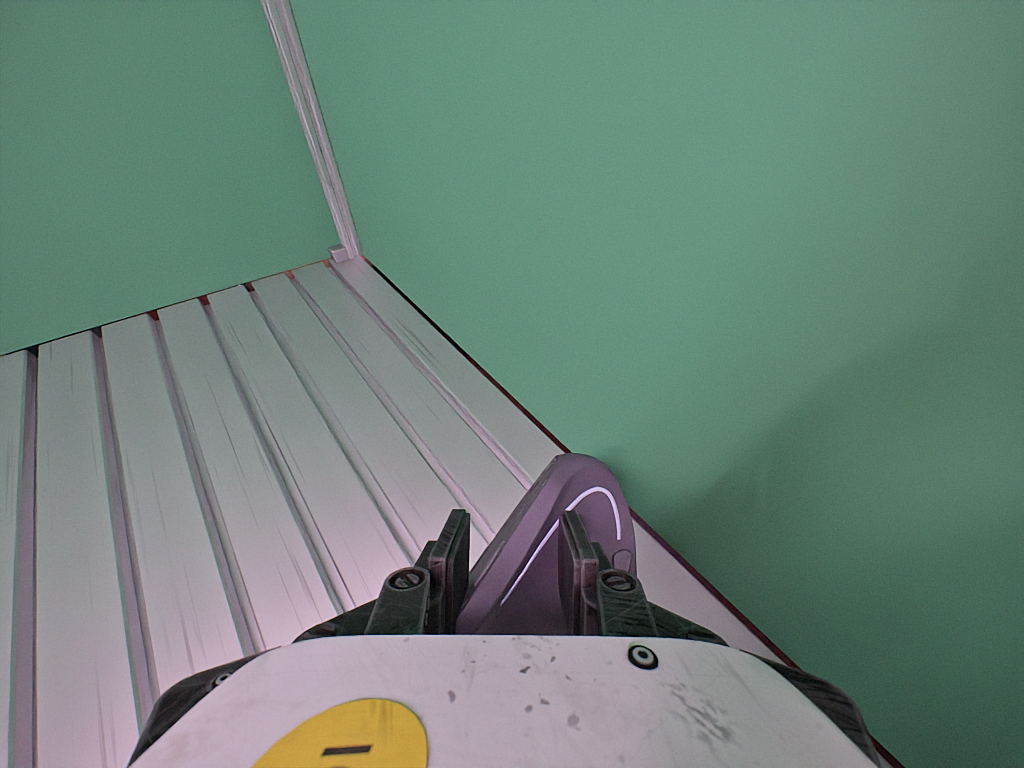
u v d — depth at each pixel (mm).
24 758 169
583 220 178
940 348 102
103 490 253
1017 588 113
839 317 117
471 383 348
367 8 229
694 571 1075
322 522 249
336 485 268
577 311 213
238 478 266
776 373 141
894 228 98
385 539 245
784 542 177
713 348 157
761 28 99
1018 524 106
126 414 297
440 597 93
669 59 119
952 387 103
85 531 234
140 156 315
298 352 360
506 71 171
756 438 161
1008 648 123
